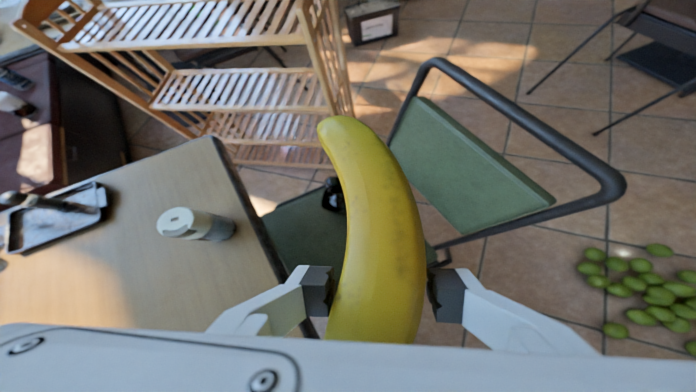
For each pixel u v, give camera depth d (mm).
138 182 502
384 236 83
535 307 904
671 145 1097
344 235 649
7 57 813
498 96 289
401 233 83
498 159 335
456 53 1514
